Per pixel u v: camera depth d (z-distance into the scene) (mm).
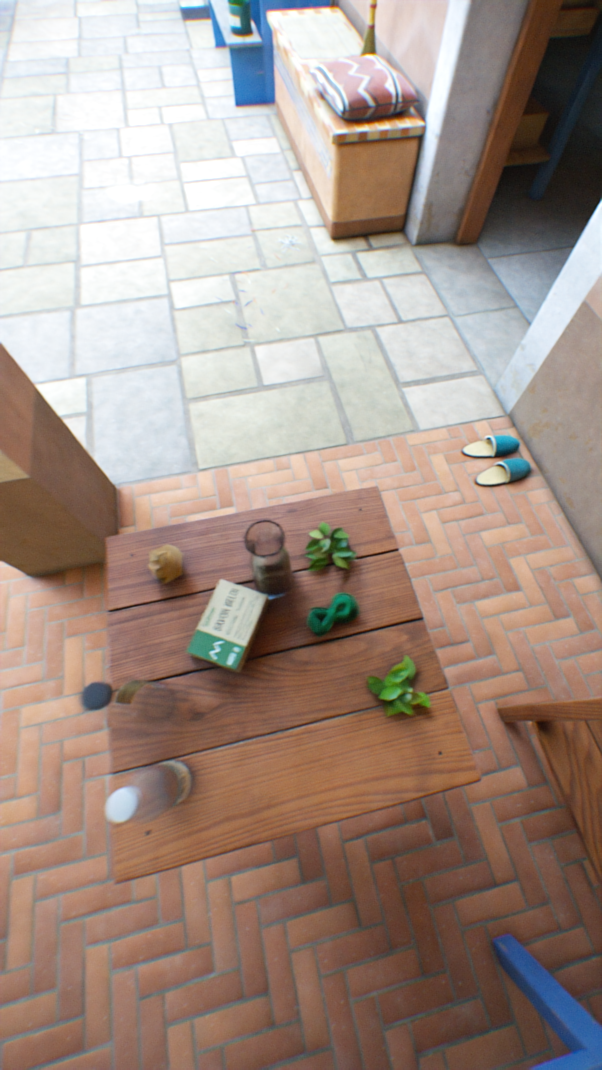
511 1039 911
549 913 1004
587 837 921
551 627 1306
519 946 930
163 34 3372
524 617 1319
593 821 934
